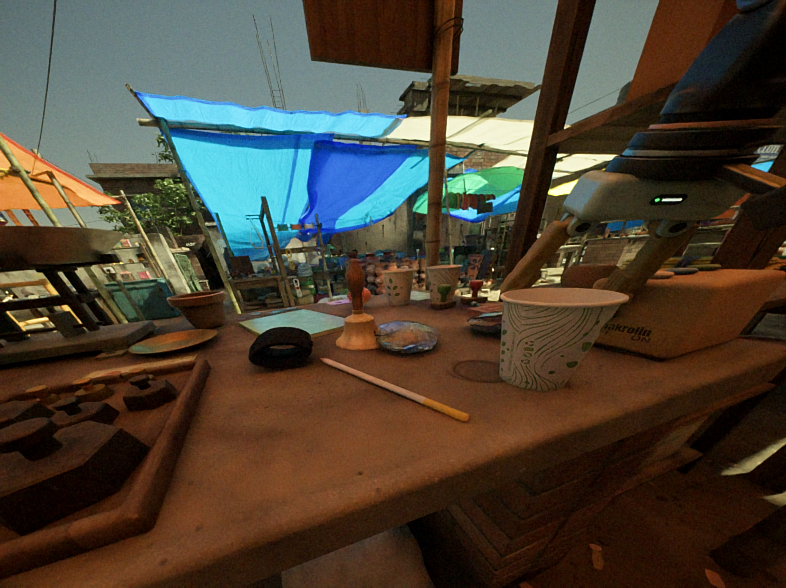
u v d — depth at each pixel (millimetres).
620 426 206
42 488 133
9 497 126
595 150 495
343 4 499
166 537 132
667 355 252
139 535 135
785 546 516
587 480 358
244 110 2025
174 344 472
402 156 3179
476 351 326
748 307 249
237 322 613
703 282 221
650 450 385
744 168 141
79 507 144
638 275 230
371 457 172
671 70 340
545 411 202
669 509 750
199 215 2505
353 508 142
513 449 171
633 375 241
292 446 189
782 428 1000
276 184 3415
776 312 715
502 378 253
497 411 207
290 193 3788
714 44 135
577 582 610
